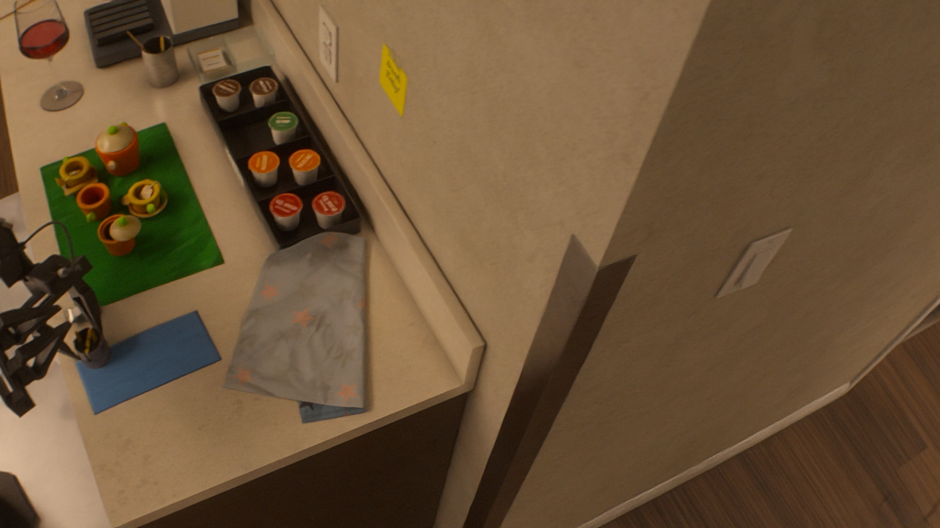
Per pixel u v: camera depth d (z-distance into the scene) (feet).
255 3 4.550
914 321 6.304
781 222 2.826
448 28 2.635
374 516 4.930
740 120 2.030
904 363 7.935
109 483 3.295
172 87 4.452
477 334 3.492
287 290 3.852
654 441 4.989
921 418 7.631
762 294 3.472
